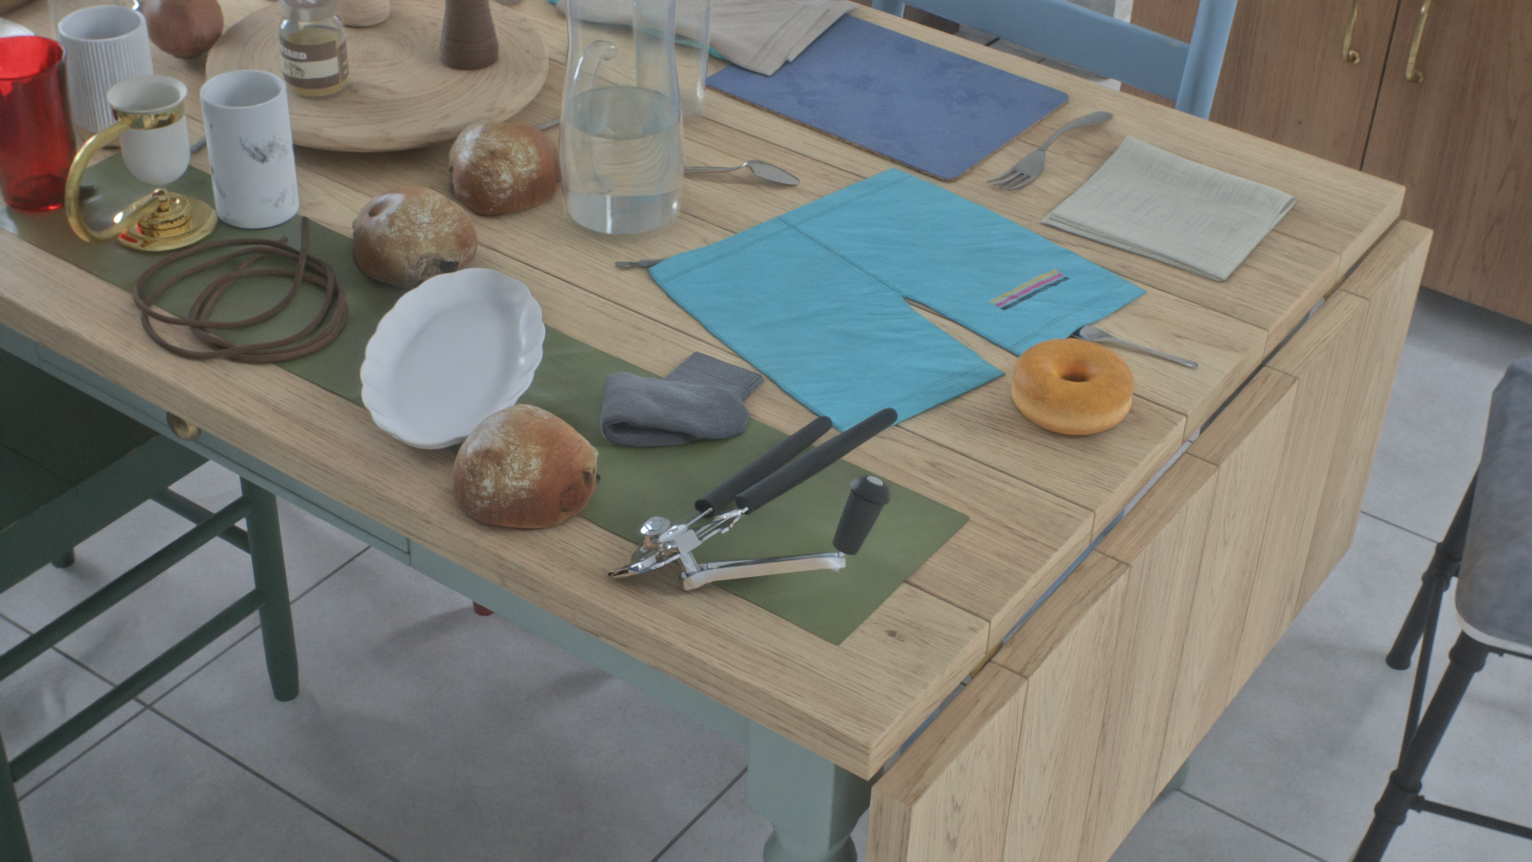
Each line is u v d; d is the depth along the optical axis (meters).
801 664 1.403
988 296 1.765
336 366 1.654
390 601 2.576
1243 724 2.458
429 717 2.420
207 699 2.431
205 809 2.296
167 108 1.720
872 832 1.386
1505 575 1.966
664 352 1.687
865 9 2.199
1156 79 2.186
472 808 2.311
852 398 1.641
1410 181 3.006
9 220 1.808
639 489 1.545
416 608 2.568
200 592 2.577
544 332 1.661
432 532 1.518
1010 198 1.900
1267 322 1.753
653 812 2.316
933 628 1.436
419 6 2.087
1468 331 3.138
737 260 1.796
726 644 1.416
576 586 1.458
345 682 2.461
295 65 1.905
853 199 1.884
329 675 2.469
